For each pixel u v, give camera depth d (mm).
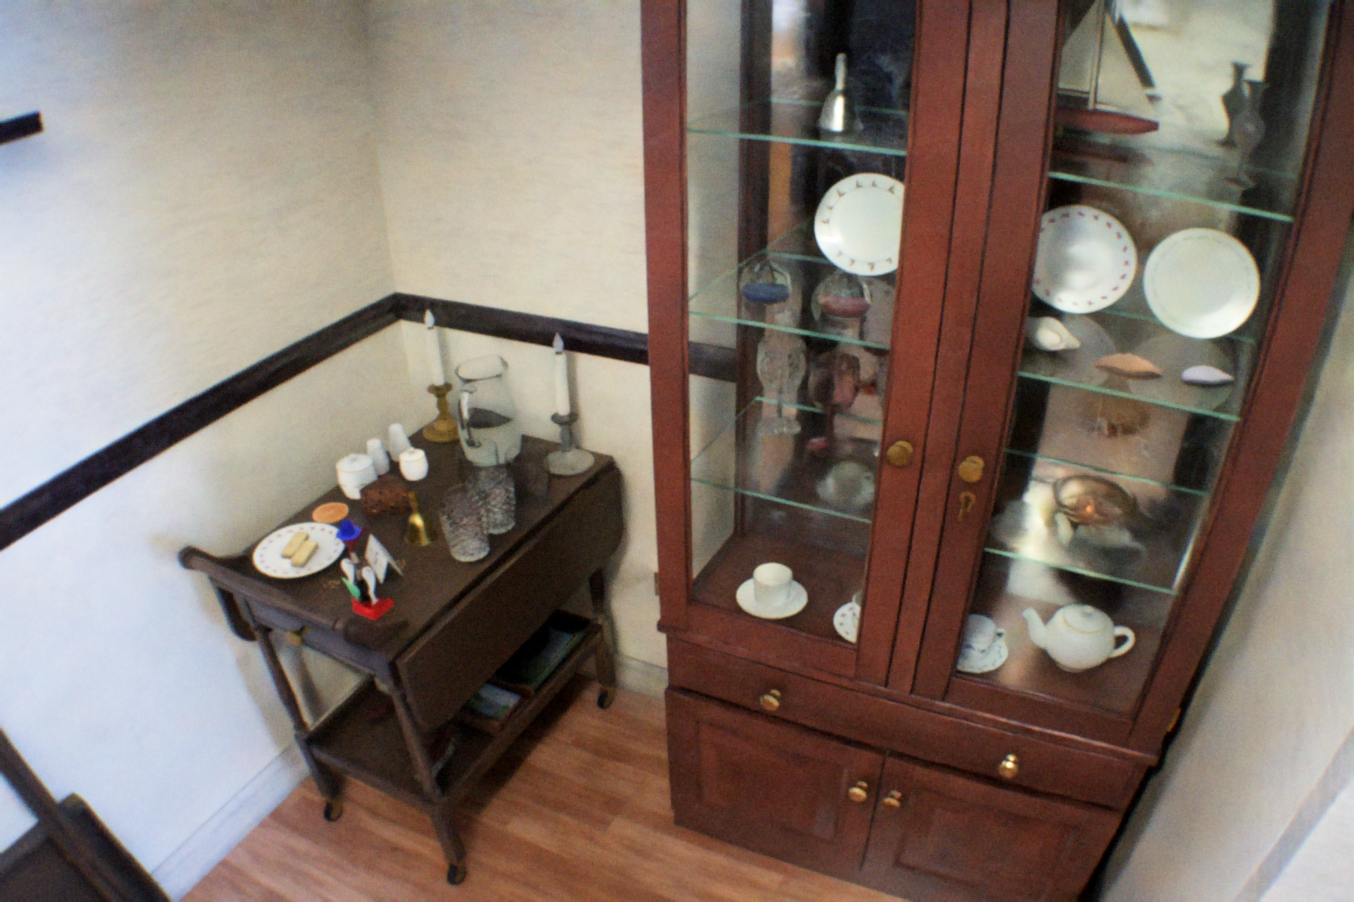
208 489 1571
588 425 1878
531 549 1609
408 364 2005
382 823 1856
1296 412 1177
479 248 1761
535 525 1637
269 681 1813
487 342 1876
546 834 1860
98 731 1414
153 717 1532
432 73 1596
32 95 1053
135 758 1501
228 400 1549
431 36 1555
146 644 1495
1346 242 1034
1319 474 973
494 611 1546
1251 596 1185
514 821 1886
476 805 1919
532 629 1675
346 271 1761
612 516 1858
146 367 1386
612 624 2165
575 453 1798
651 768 2032
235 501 1639
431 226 1781
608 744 2092
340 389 1834
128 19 1151
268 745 1838
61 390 1242
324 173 1632
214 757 1694
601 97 1493
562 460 1789
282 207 1565
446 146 1668
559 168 1598
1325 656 768
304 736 1708
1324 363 1060
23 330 1155
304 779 1942
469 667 1512
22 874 1253
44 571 1272
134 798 1506
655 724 2151
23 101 1043
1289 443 1181
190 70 1289
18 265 1119
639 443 1847
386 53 1611
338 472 1671
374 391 1929
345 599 1442
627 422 1832
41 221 1134
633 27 1404
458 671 1485
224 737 1713
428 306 1872
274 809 1860
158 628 1517
